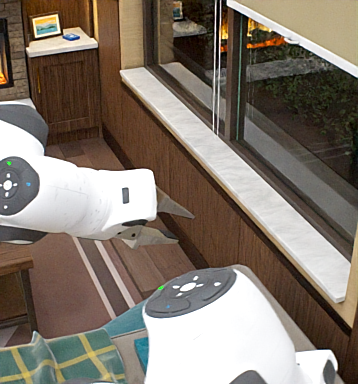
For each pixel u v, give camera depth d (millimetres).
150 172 835
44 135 853
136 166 3586
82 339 1963
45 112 3941
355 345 1846
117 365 1870
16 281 2685
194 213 2883
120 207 825
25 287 2428
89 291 2852
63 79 3895
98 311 2738
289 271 2157
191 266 3019
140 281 2924
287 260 2151
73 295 2827
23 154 749
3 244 2437
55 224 766
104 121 4055
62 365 1873
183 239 3085
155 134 3173
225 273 453
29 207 727
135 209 820
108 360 1873
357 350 1840
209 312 422
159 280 2930
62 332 2624
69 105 3989
